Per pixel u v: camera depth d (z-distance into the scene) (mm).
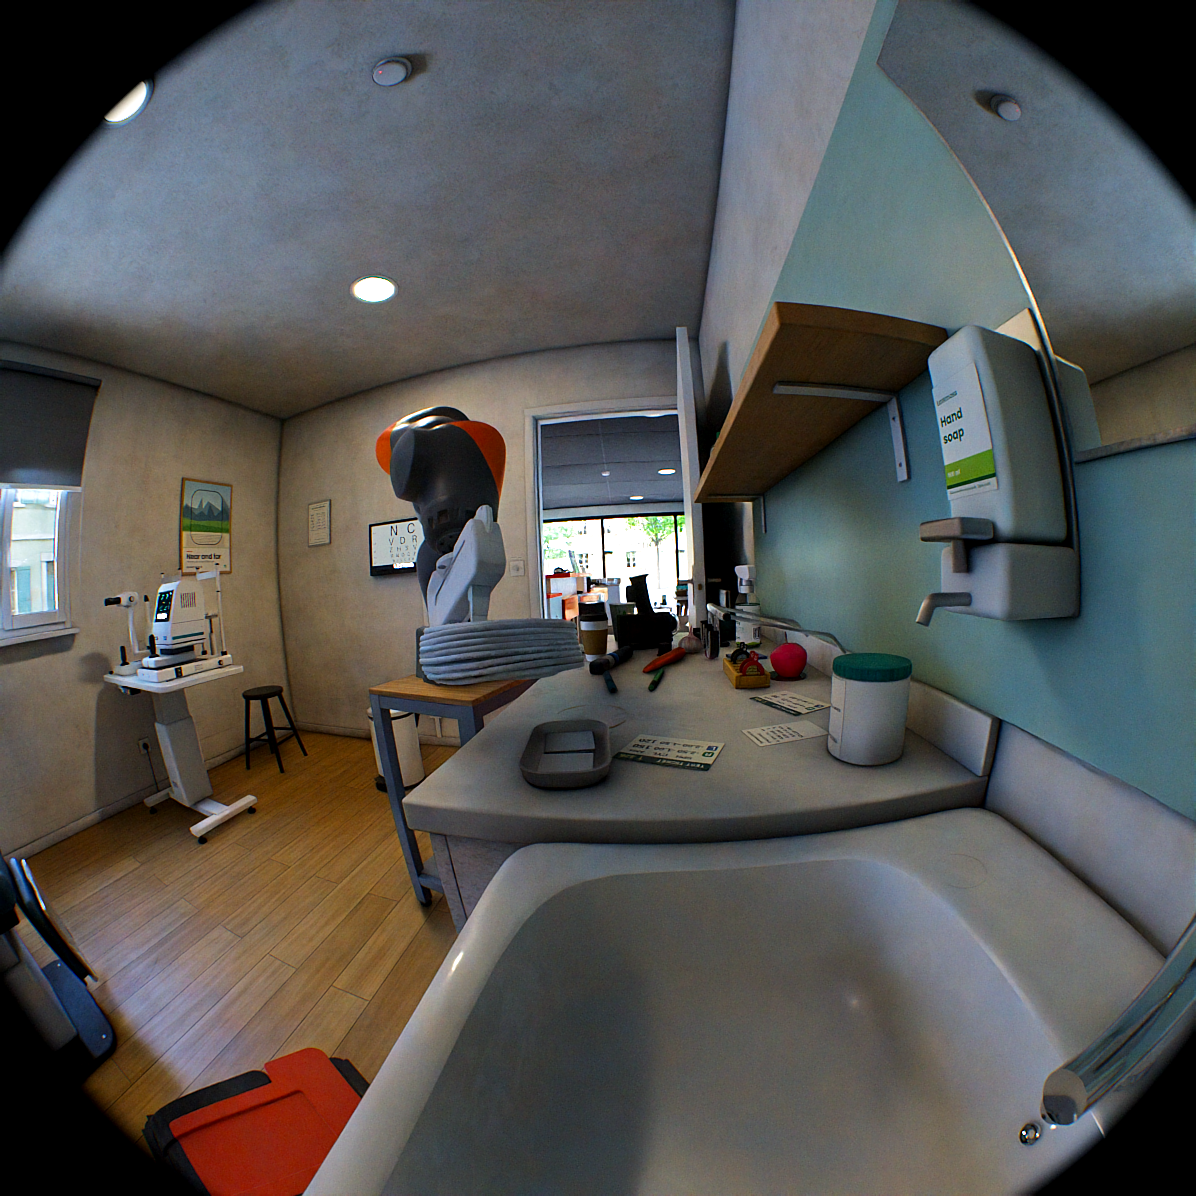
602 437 4330
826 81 234
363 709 2775
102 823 974
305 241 994
